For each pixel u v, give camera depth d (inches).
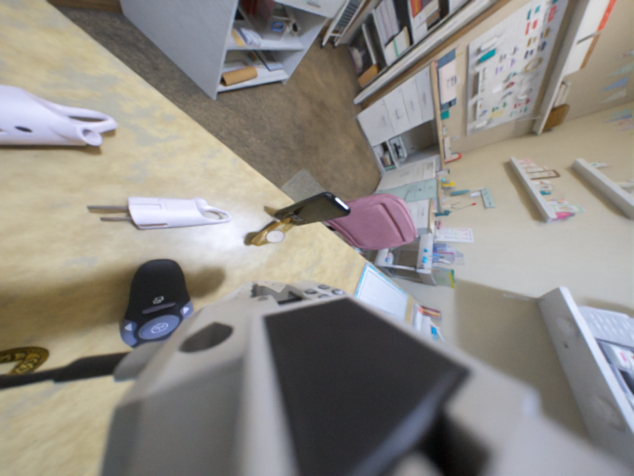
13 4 3.78
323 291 2.78
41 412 3.76
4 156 3.61
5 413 3.47
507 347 30.71
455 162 86.07
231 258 7.15
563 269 34.38
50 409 3.85
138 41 22.80
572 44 45.93
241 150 33.34
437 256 41.30
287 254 9.57
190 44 22.56
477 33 53.06
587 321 21.84
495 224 49.53
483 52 55.72
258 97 37.12
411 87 58.30
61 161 4.14
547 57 52.52
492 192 58.90
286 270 9.44
